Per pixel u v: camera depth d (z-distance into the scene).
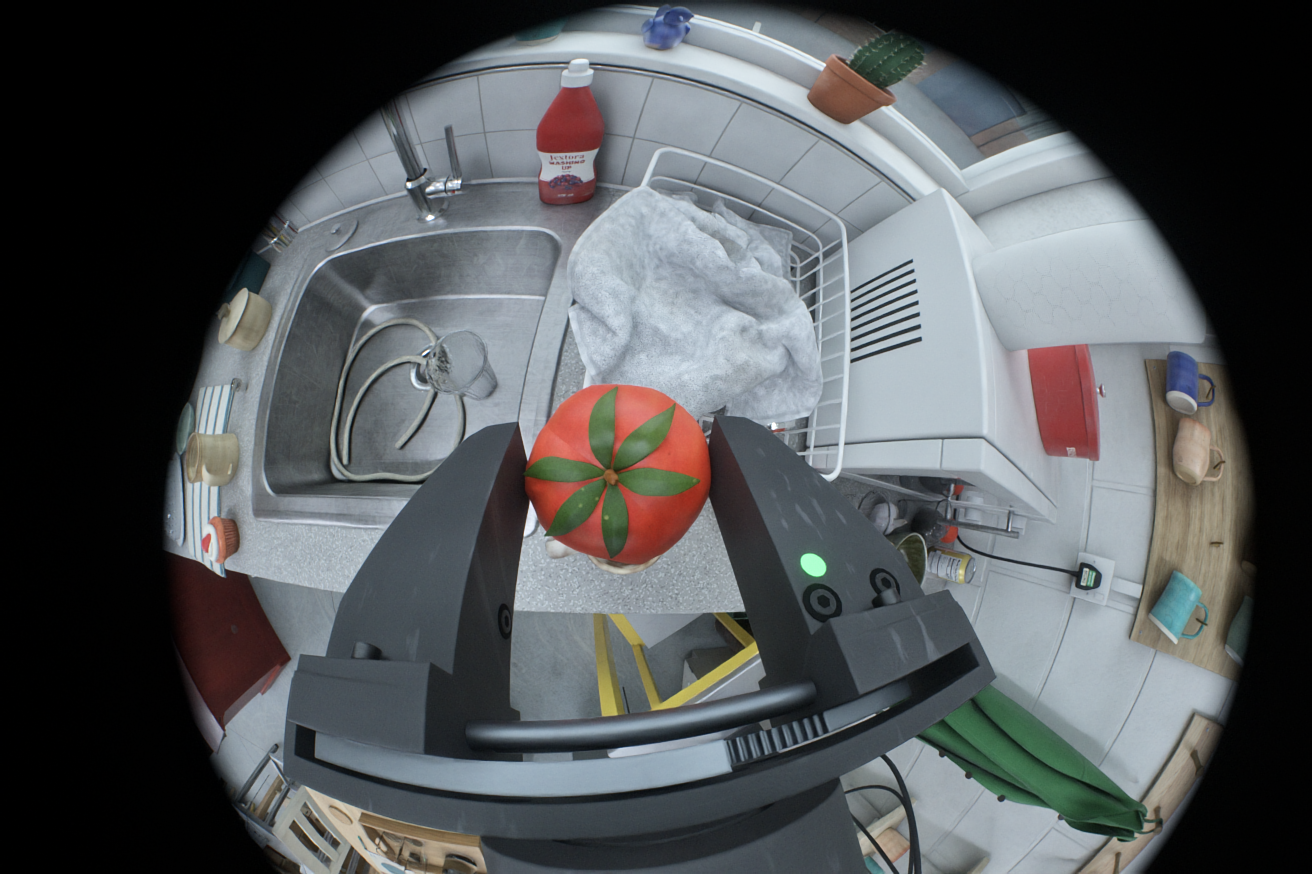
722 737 0.446
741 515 0.079
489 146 0.120
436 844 0.439
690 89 0.097
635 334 0.232
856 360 0.322
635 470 0.079
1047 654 0.393
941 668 0.061
